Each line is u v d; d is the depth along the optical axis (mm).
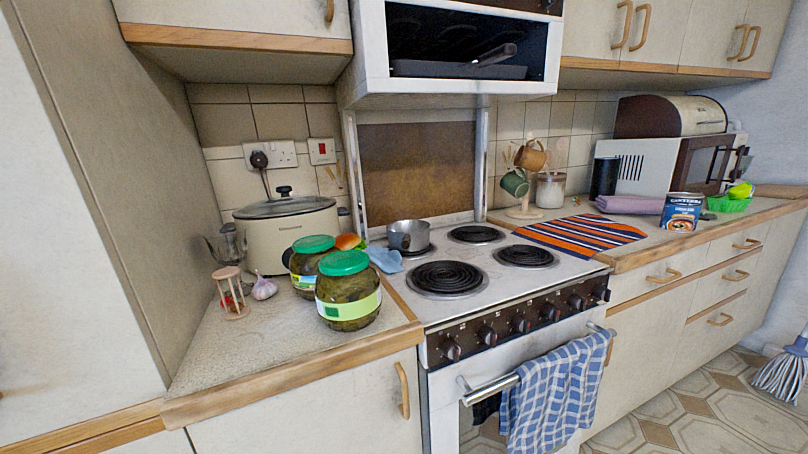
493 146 1193
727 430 1167
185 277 532
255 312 583
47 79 293
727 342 1361
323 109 896
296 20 554
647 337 989
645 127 1221
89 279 334
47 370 341
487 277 693
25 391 338
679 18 986
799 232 1344
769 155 1390
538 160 1011
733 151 1215
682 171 1099
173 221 527
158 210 477
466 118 1039
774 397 1294
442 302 605
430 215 1089
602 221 1011
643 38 890
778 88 1330
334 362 455
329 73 749
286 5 542
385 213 1012
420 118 969
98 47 394
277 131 862
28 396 341
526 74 797
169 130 592
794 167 1328
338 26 585
